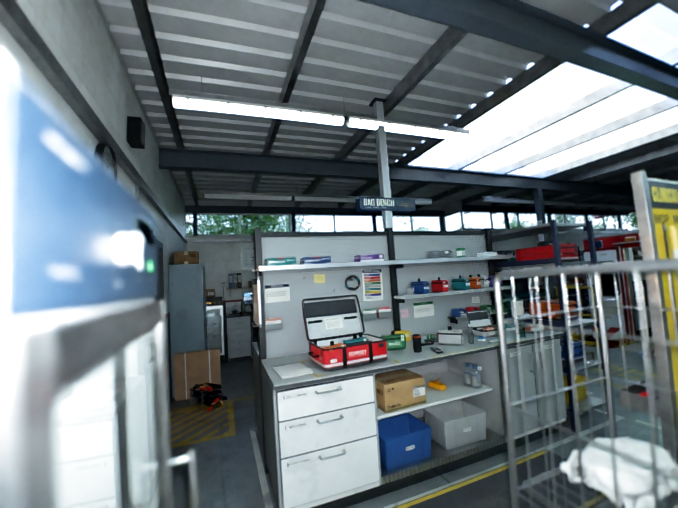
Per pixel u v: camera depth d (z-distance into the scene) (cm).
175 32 231.4
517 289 872.9
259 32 234.1
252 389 438.4
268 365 227.2
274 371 210.8
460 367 287.8
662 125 437.9
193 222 669.3
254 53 256.1
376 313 285.7
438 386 256.4
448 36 239.9
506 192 787.3
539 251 314.2
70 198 31.6
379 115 310.8
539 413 254.7
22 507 19.4
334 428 194.5
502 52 270.7
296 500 182.0
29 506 20.1
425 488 210.5
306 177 581.8
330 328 245.2
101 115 195.8
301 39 231.8
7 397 19.9
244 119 360.8
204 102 253.5
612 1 220.8
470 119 367.2
